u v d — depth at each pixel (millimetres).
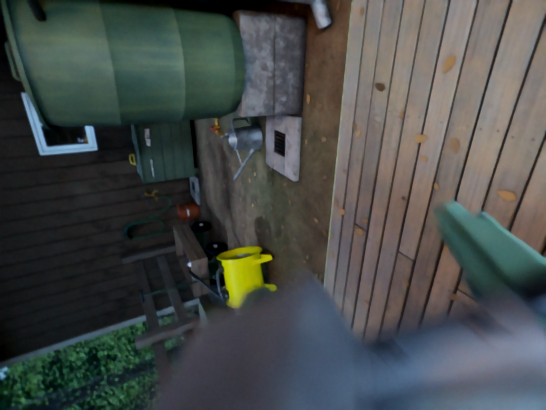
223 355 52
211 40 1410
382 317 1554
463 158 1052
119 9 1261
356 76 1411
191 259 3483
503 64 901
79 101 1268
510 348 51
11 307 4197
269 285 2645
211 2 1990
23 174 3722
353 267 1681
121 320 5060
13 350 4417
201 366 53
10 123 3497
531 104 860
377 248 1494
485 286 81
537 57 832
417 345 61
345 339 60
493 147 963
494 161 969
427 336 62
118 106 1343
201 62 1401
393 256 1412
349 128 1514
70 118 1329
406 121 1222
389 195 1375
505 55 893
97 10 1216
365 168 1469
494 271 83
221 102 1571
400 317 1445
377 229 1471
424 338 62
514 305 58
